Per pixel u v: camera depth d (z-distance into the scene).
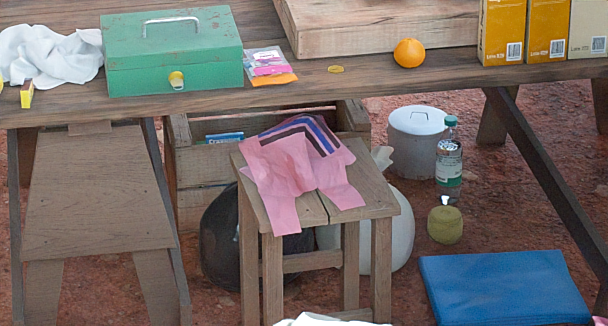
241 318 3.468
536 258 3.603
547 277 3.534
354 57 3.060
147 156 3.061
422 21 3.047
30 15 3.306
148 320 3.507
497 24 2.962
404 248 3.588
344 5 3.097
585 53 3.004
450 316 3.424
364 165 3.240
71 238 3.122
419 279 3.583
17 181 3.669
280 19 3.224
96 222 3.112
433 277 3.556
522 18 2.962
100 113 2.931
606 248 3.306
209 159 3.721
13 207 3.567
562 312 3.414
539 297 3.468
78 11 3.312
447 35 3.063
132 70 2.940
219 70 2.955
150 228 3.128
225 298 3.560
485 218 3.805
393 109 4.308
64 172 3.060
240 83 2.970
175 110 2.942
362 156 3.273
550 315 3.413
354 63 3.037
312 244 3.608
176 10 3.089
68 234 3.118
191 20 3.045
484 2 2.957
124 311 3.540
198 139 4.076
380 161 3.573
